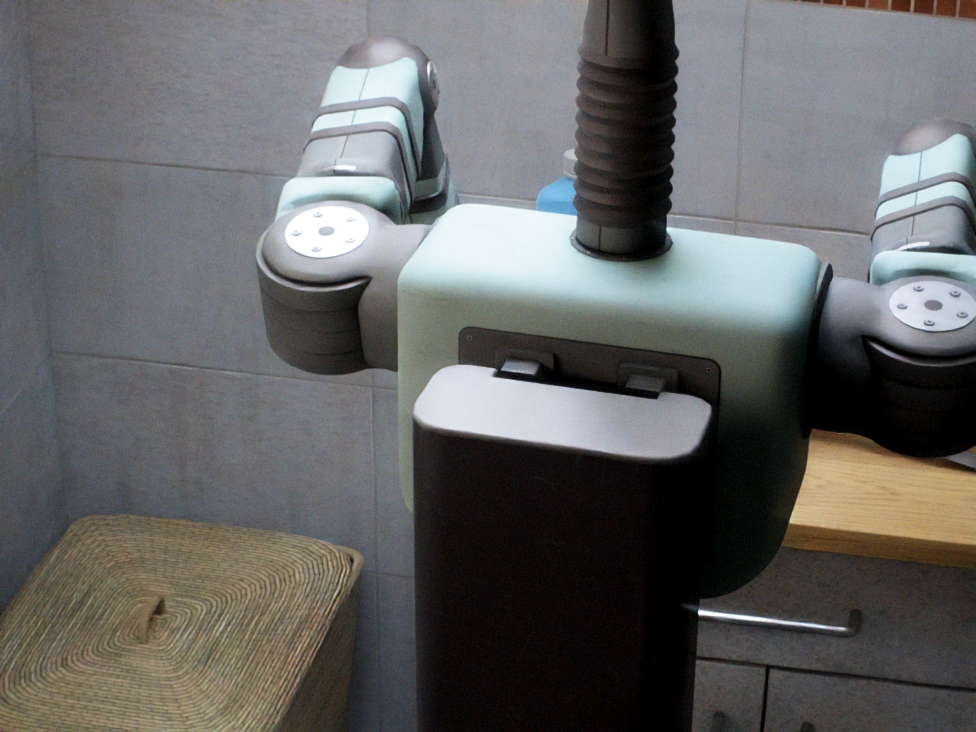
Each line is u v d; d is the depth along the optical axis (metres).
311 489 2.762
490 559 1.502
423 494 1.495
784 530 1.600
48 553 2.681
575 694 1.539
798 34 2.407
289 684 2.483
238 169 2.577
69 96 2.564
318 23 2.480
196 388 2.720
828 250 2.518
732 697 2.323
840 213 2.495
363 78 1.864
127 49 2.527
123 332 2.699
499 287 1.544
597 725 1.547
